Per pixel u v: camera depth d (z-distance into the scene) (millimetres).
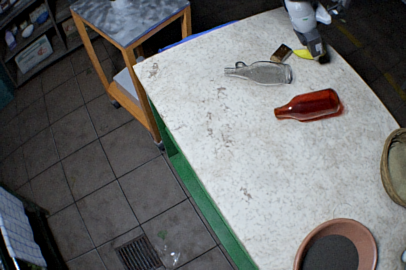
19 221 834
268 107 769
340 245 581
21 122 1658
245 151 709
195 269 1305
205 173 681
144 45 1961
